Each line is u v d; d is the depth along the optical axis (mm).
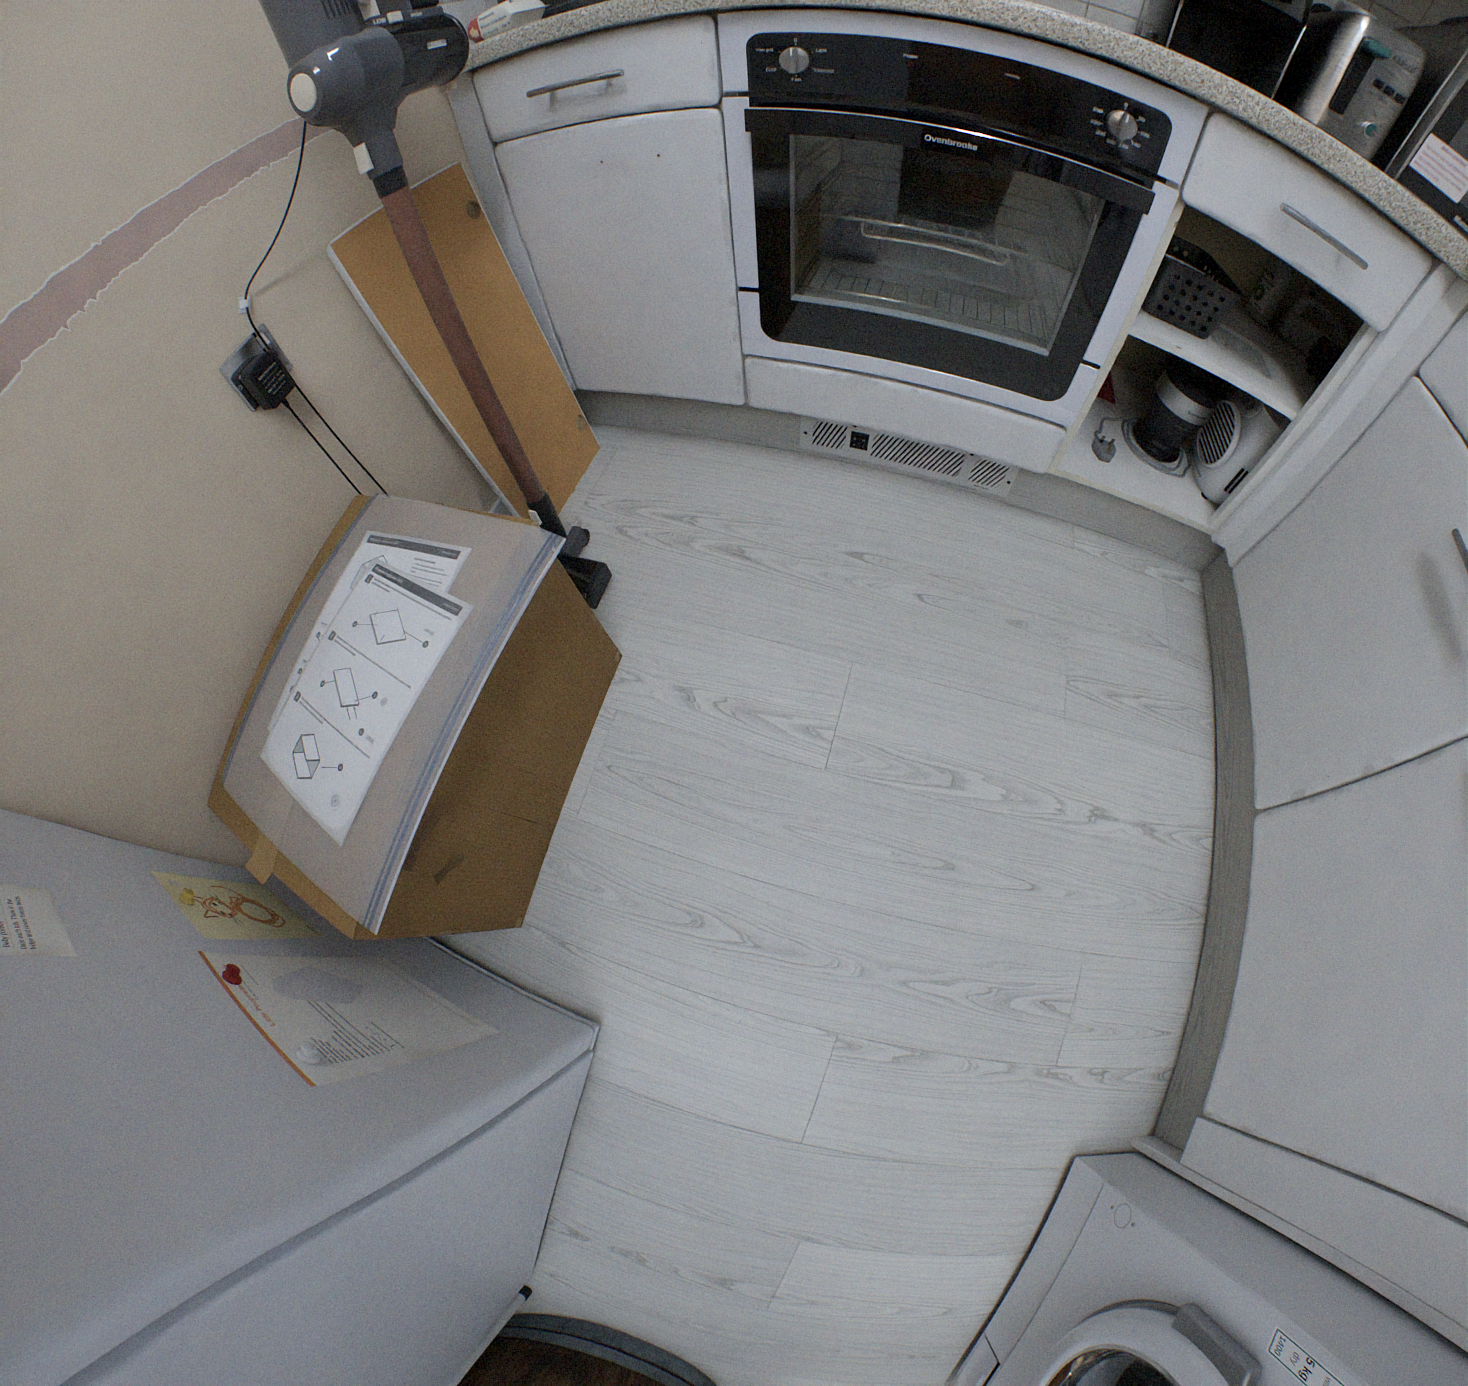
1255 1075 371
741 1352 392
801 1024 668
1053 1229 443
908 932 715
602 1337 375
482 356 705
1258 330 627
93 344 142
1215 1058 496
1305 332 570
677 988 692
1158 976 649
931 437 874
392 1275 154
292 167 245
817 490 1036
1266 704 628
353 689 471
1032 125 338
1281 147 190
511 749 616
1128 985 650
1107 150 325
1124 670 865
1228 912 625
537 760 687
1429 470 272
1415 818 277
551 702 692
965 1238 492
